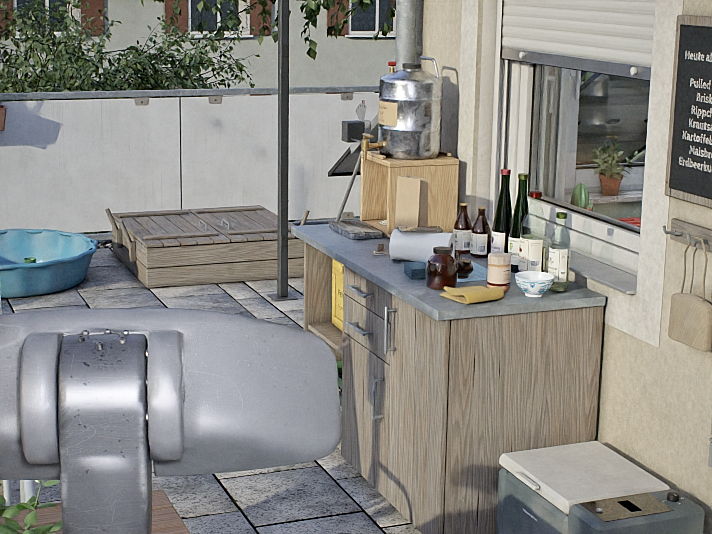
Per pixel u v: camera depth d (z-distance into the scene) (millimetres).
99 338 589
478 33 4681
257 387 630
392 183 4706
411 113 4708
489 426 3931
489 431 3935
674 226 3616
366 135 4744
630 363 3898
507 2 4633
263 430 624
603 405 4056
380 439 4334
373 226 4878
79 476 574
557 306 3916
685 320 3510
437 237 4325
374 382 4254
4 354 616
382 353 4265
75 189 8486
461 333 3824
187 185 8759
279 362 644
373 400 4268
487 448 3945
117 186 8584
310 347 662
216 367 625
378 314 4274
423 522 4045
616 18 3992
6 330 622
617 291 3935
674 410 3703
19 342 619
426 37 5083
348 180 9185
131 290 7441
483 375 3884
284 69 7022
